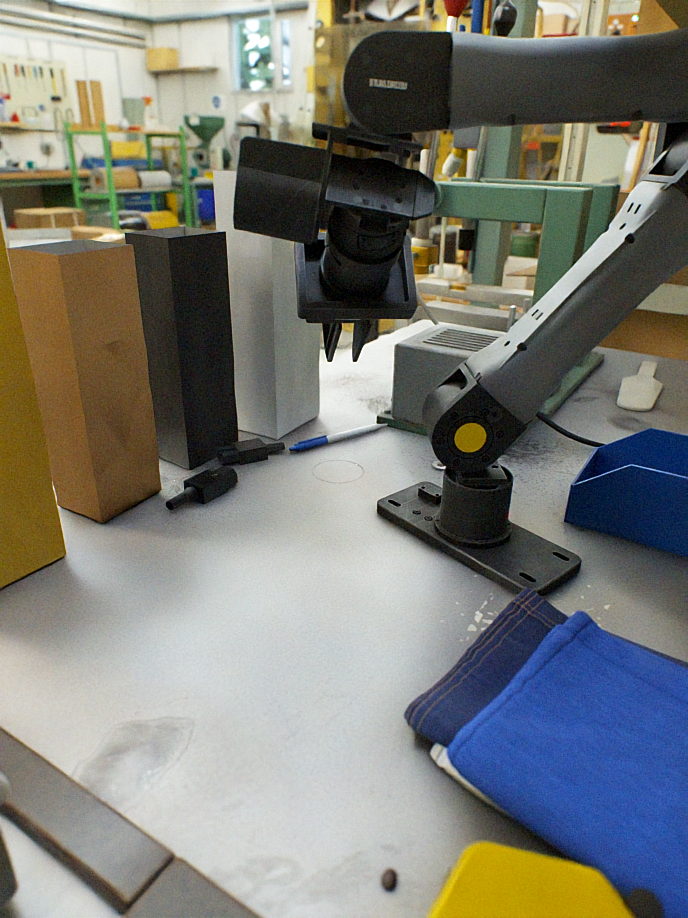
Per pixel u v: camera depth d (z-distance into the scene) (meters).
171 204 10.293
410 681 0.440
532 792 0.325
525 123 0.440
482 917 0.249
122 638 0.472
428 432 0.543
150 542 0.586
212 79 10.236
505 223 1.268
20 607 0.501
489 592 0.530
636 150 3.032
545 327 0.500
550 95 0.427
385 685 0.436
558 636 0.423
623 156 4.180
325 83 4.742
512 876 0.260
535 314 0.518
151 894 0.300
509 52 0.415
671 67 0.421
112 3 9.818
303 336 0.788
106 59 7.491
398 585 0.536
